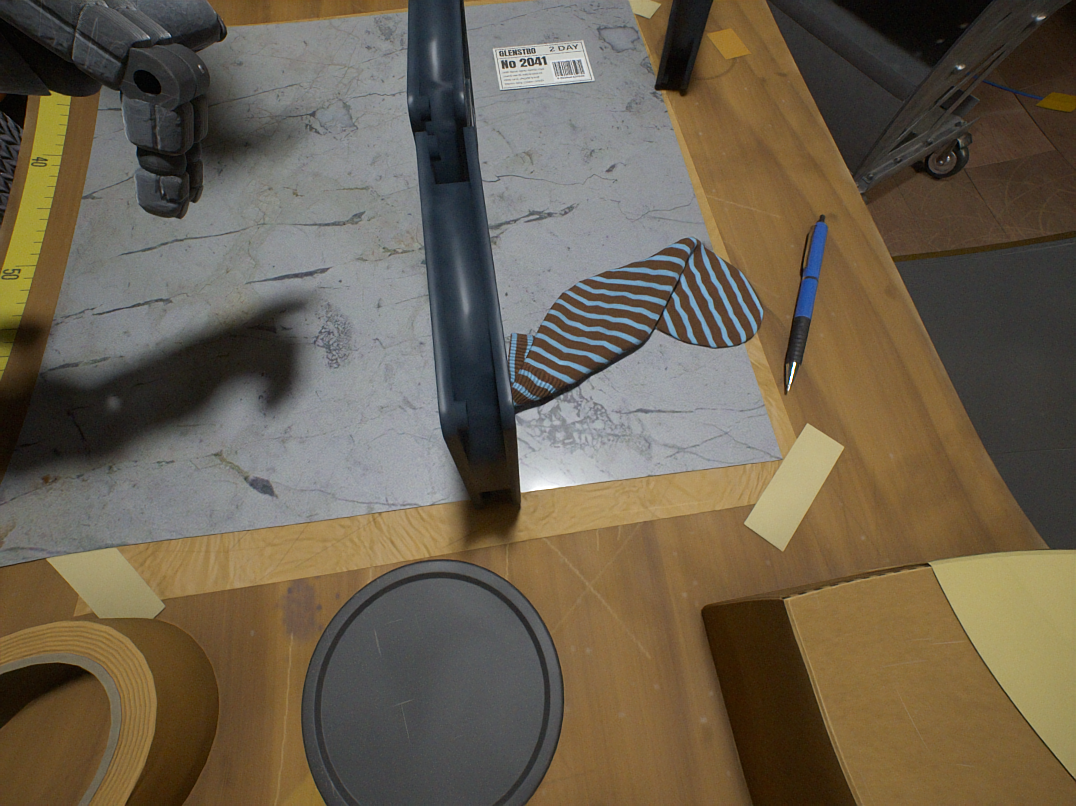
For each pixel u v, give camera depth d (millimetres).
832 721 179
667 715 270
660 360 346
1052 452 1211
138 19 185
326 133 425
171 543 304
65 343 353
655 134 422
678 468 318
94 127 430
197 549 302
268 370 344
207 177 408
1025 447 1216
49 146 421
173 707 241
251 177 408
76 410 334
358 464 320
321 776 189
